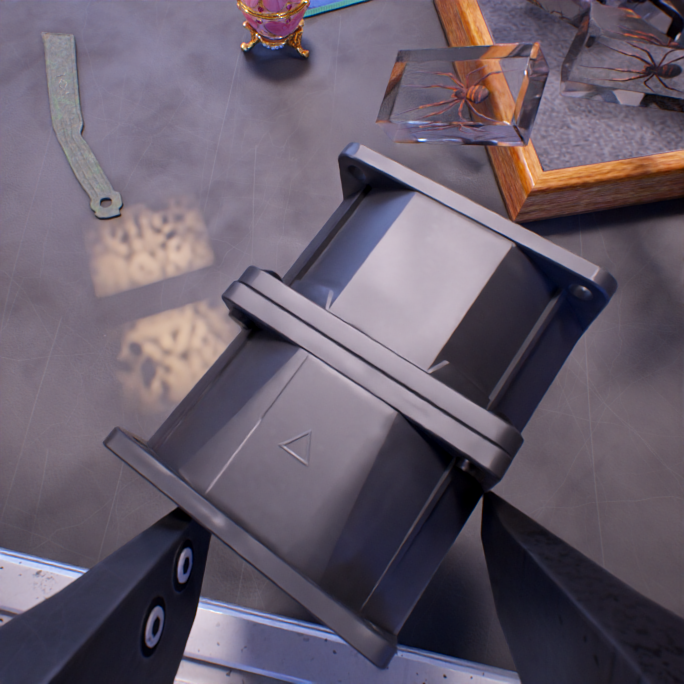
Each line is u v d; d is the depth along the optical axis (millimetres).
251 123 338
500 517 107
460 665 200
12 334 289
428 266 115
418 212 119
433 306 111
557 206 301
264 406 108
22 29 367
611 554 249
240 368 115
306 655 199
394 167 123
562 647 85
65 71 352
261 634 202
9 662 71
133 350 285
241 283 117
